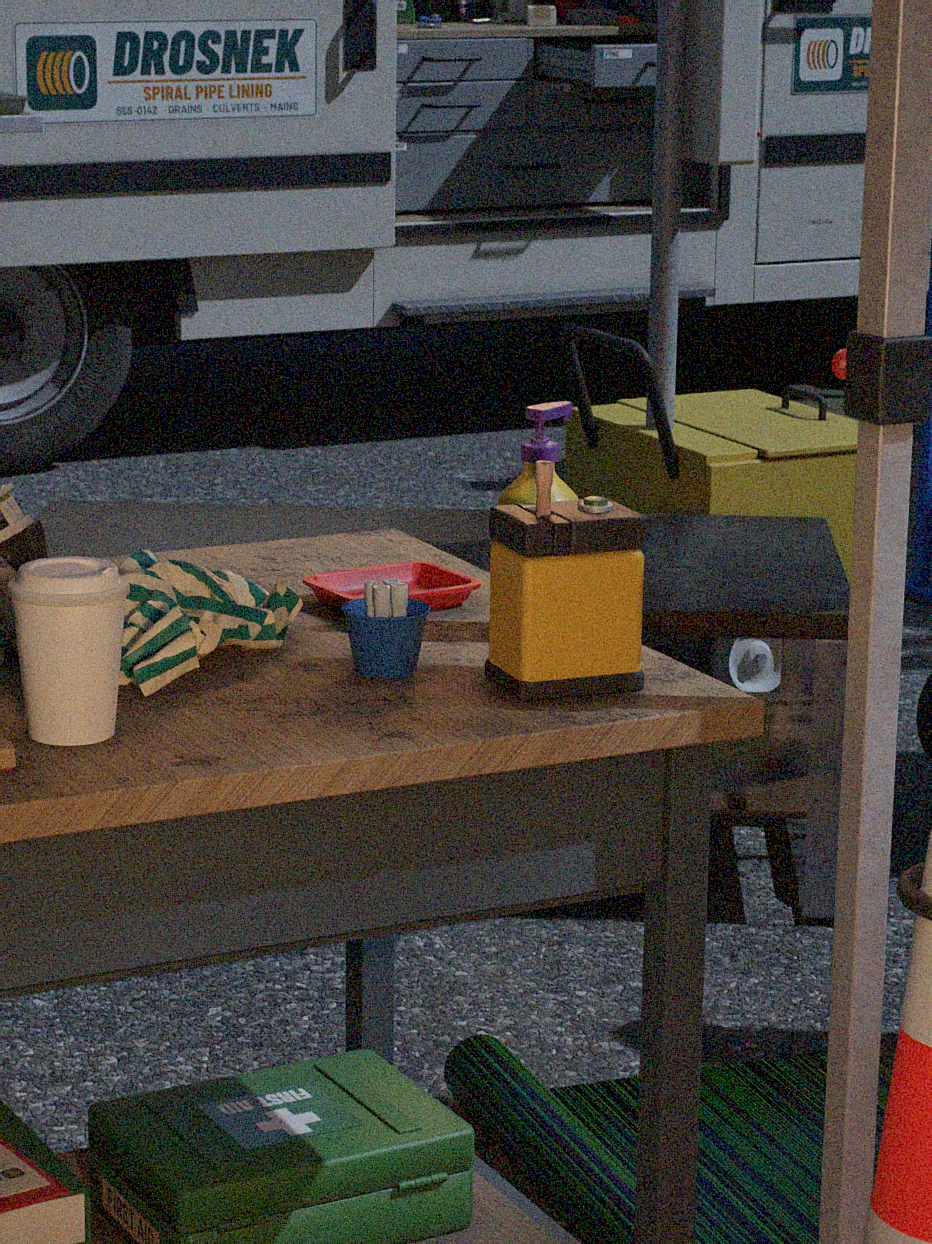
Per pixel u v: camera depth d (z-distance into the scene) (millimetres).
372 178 7060
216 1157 2658
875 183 2327
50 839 2229
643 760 2460
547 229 7376
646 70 7200
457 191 7377
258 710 2406
